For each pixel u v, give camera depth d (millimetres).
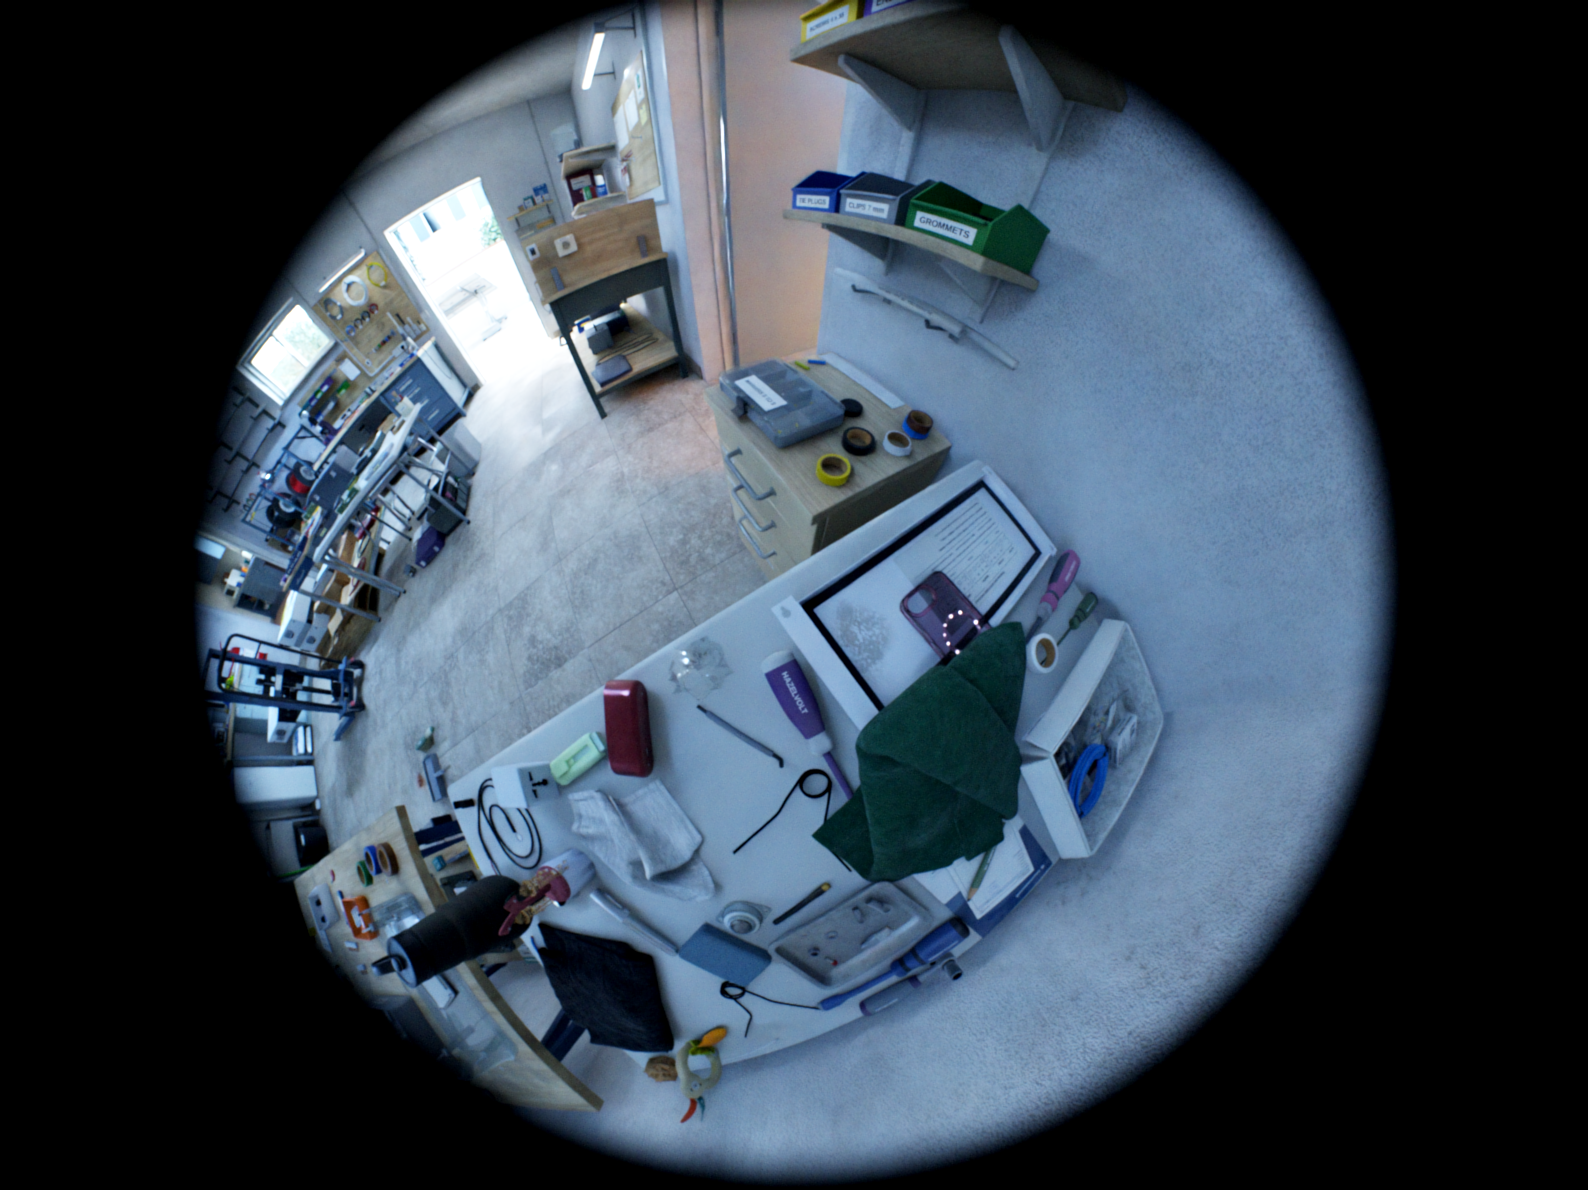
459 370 1470
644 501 1250
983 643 280
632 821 233
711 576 1142
